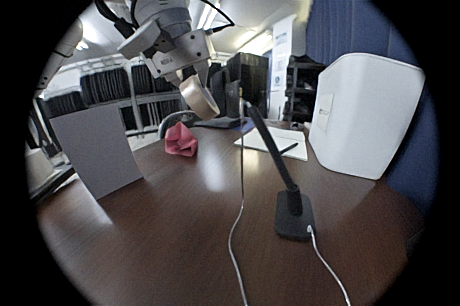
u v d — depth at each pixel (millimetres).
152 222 123
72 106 1550
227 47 2582
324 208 140
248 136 414
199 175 220
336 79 176
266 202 161
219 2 922
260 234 117
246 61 2406
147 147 350
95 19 656
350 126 169
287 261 87
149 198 159
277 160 106
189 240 109
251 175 221
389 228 84
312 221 114
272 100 2160
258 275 79
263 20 1384
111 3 549
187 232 118
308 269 77
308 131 535
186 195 172
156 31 76
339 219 119
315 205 147
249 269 84
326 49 618
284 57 1589
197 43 125
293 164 254
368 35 195
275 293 63
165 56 134
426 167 85
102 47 1308
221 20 1420
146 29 63
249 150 323
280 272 79
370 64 108
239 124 562
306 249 95
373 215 110
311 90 676
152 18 83
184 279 73
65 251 56
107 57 1697
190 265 85
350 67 133
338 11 318
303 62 644
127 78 2226
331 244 93
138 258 81
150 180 199
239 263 90
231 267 86
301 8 953
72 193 135
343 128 180
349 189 166
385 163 154
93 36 925
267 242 108
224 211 148
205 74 179
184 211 145
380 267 54
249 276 78
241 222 133
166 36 98
